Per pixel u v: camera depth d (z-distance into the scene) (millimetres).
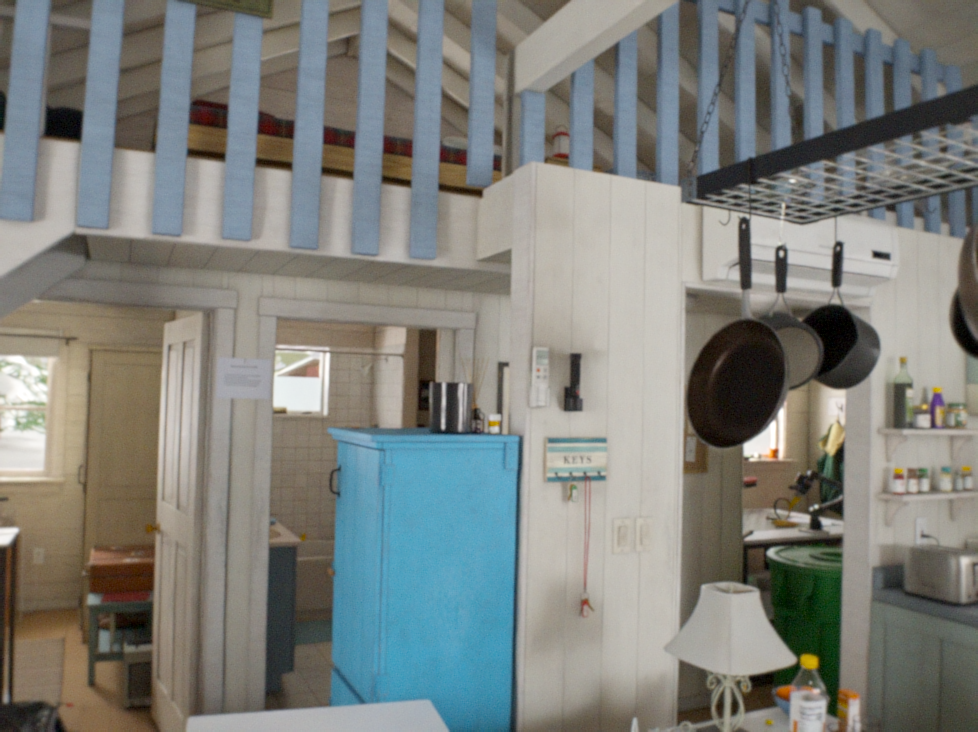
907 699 2958
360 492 2446
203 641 3207
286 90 6605
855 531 3200
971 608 2834
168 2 2427
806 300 3049
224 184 2523
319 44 2630
